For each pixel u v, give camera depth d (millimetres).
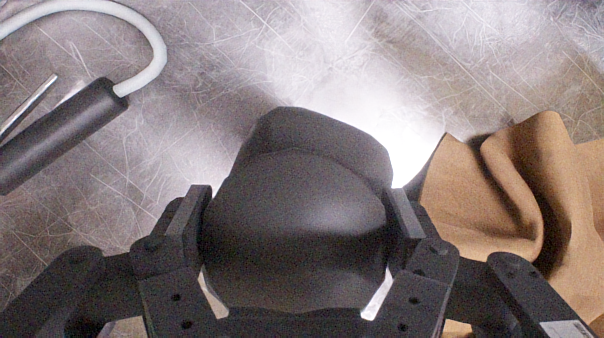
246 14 329
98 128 315
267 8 329
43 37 328
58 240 337
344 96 334
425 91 334
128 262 117
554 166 284
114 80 331
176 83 332
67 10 327
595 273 264
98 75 331
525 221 294
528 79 334
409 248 127
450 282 105
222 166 336
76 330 112
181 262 110
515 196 298
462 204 313
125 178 335
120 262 117
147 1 328
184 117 333
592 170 335
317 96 333
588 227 268
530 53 333
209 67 331
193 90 332
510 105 335
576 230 262
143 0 328
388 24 331
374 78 333
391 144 336
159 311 86
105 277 111
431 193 313
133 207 337
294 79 332
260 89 333
